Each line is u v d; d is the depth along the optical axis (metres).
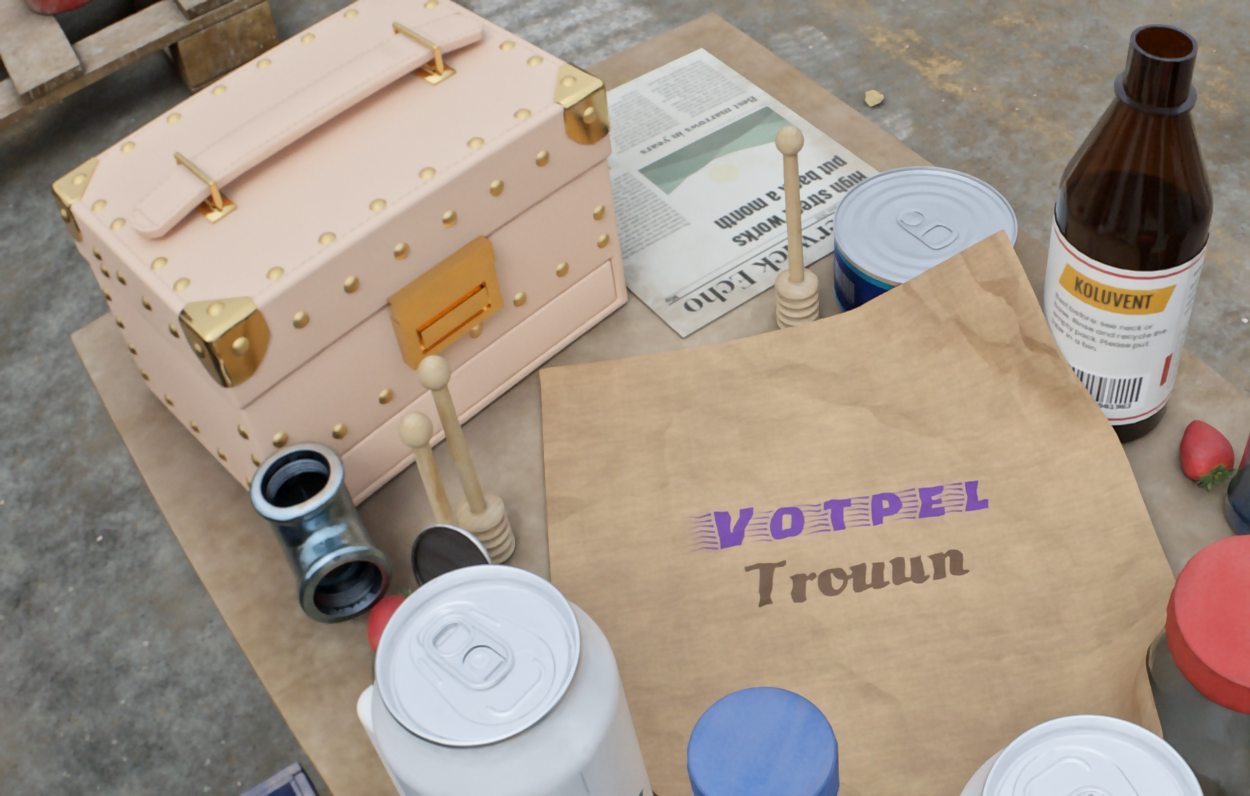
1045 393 0.601
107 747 1.130
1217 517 0.599
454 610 0.343
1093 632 0.554
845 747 0.515
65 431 1.352
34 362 1.410
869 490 0.592
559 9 1.895
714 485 0.587
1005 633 0.553
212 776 1.127
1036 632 0.554
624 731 0.359
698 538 0.569
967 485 0.598
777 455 0.600
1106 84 1.860
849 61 1.849
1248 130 1.822
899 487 0.594
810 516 0.581
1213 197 1.724
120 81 1.756
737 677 0.530
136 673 1.181
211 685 1.184
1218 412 0.638
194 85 1.707
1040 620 0.558
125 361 0.606
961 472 0.602
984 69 1.859
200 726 1.156
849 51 1.864
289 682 0.510
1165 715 0.536
